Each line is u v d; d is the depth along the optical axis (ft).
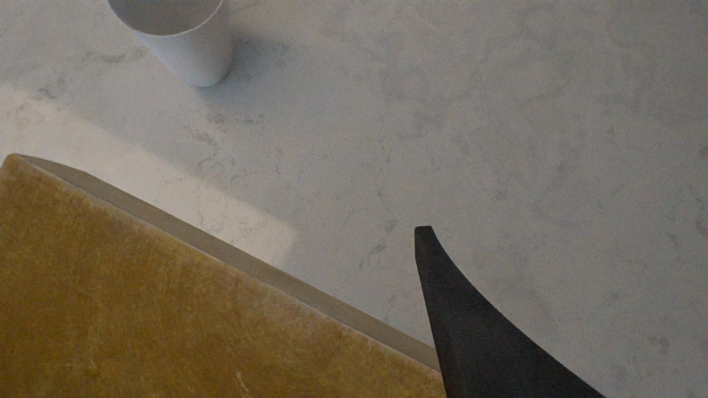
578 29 1.636
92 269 0.337
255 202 1.478
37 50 1.549
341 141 1.527
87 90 1.529
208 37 1.255
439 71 1.587
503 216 1.498
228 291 0.325
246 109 1.536
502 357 0.245
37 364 0.334
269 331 0.320
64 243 0.342
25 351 0.336
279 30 1.595
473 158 1.532
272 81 1.558
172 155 1.497
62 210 0.345
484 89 1.580
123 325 0.330
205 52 1.316
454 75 1.586
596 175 1.536
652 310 1.458
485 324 0.268
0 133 1.491
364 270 1.449
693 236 1.508
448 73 1.587
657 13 1.660
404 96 1.565
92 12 1.582
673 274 1.482
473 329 0.265
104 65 1.548
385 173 1.511
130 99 1.528
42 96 1.519
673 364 1.428
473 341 0.257
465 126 1.552
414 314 1.429
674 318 1.455
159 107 1.527
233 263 0.339
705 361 1.433
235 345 0.321
